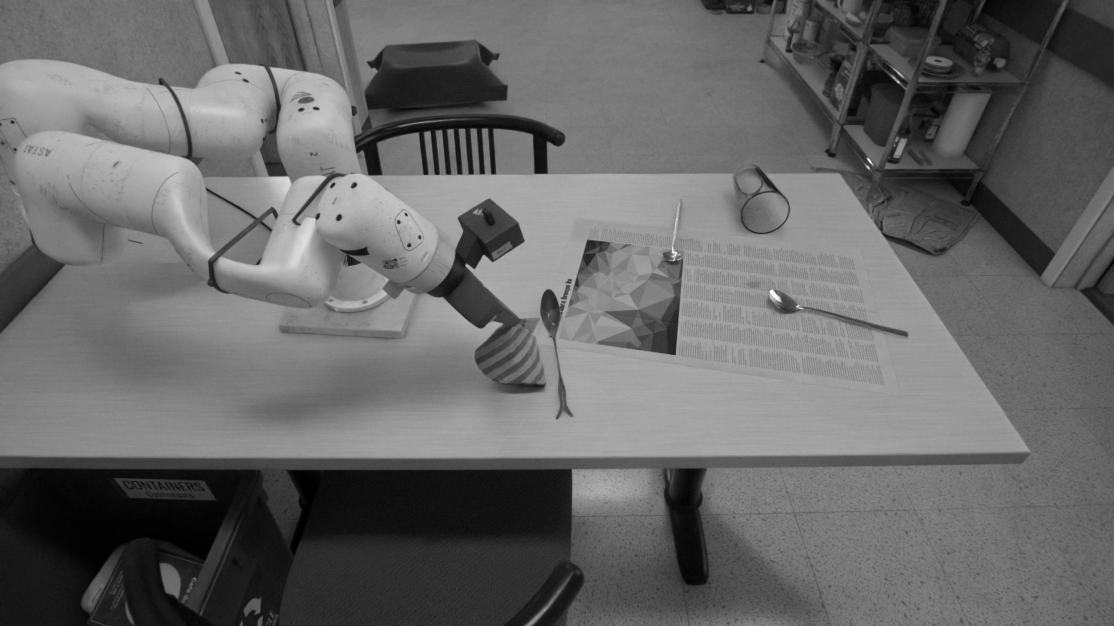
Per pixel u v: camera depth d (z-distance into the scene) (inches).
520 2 186.17
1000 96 92.91
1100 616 50.88
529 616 21.88
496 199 47.87
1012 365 72.80
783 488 60.65
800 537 56.76
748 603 52.29
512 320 30.88
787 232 44.34
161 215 23.07
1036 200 86.24
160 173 23.15
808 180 49.87
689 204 47.20
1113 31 72.66
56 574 39.88
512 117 52.96
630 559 55.33
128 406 32.51
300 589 35.72
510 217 26.71
